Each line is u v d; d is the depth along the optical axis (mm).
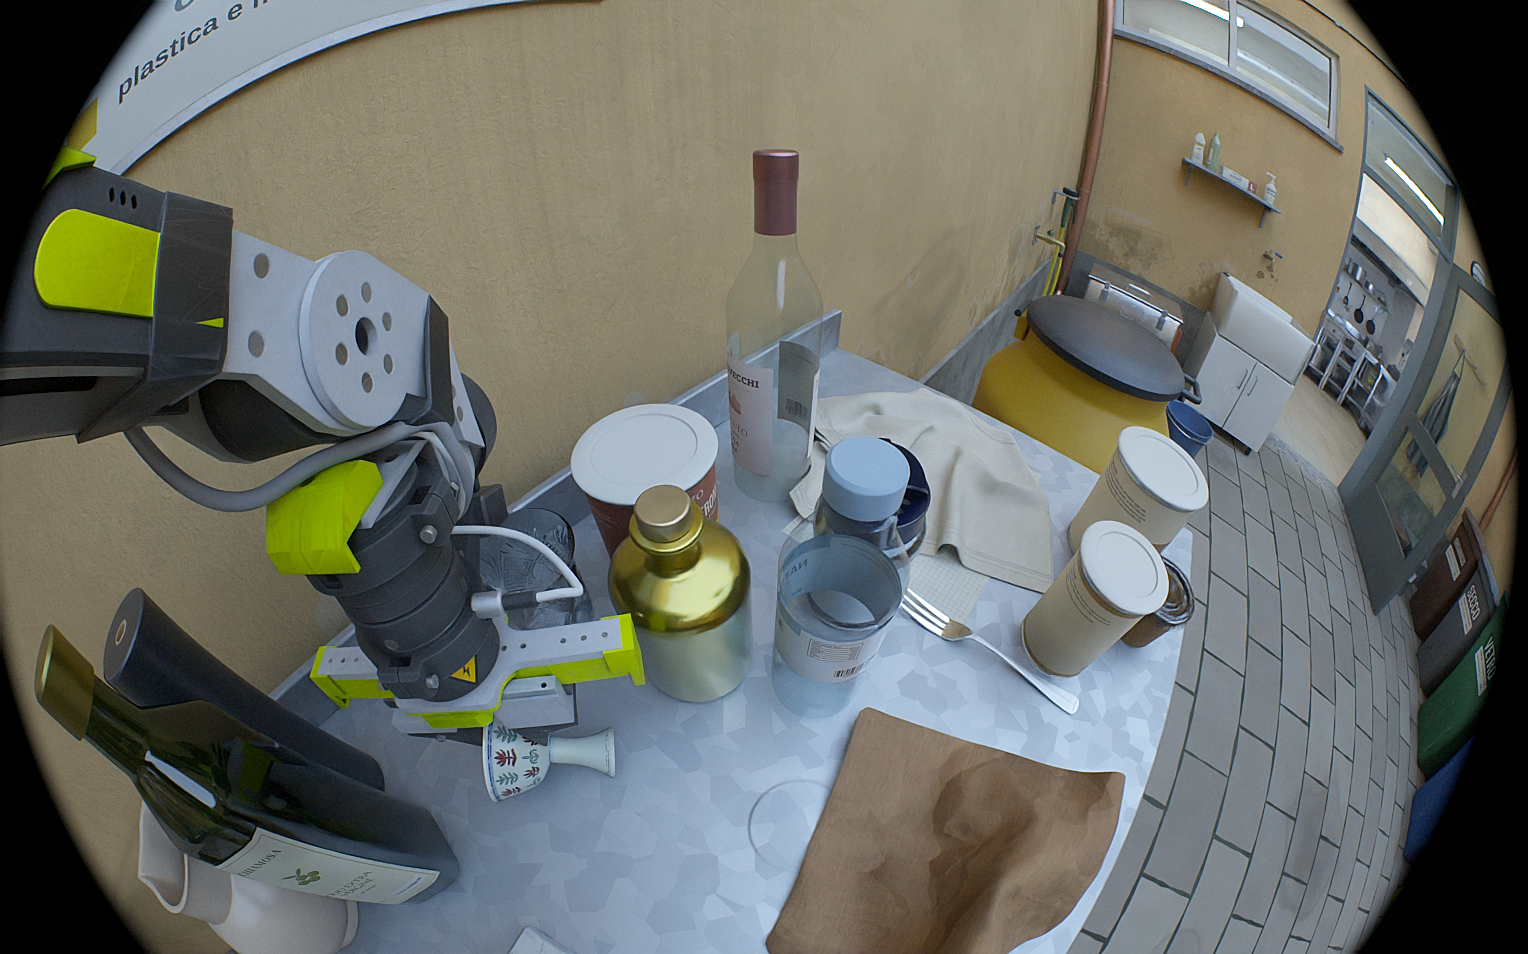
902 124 566
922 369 1147
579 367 401
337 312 89
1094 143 1823
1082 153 1947
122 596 105
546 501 392
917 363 1095
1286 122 757
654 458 320
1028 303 830
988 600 369
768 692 323
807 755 289
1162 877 609
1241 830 592
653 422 348
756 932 202
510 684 191
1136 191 1871
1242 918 359
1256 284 1542
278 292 68
